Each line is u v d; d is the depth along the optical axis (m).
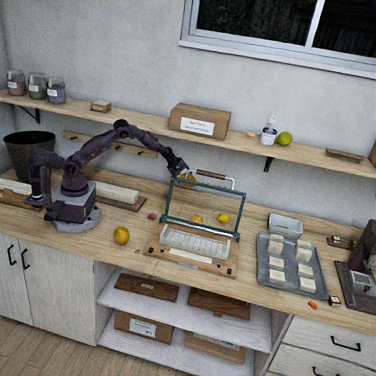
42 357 1.786
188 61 1.525
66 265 1.522
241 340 1.530
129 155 1.849
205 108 1.562
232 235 1.566
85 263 1.483
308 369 1.463
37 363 1.754
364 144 1.510
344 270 1.468
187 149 1.742
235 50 1.435
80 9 1.528
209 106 1.602
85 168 1.933
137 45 1.546
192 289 1.721
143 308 1.621
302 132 1.554
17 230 1.465
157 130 1.492
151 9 1.455
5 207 1.605
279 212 1.757
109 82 1.669
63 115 1.829
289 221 1.749
